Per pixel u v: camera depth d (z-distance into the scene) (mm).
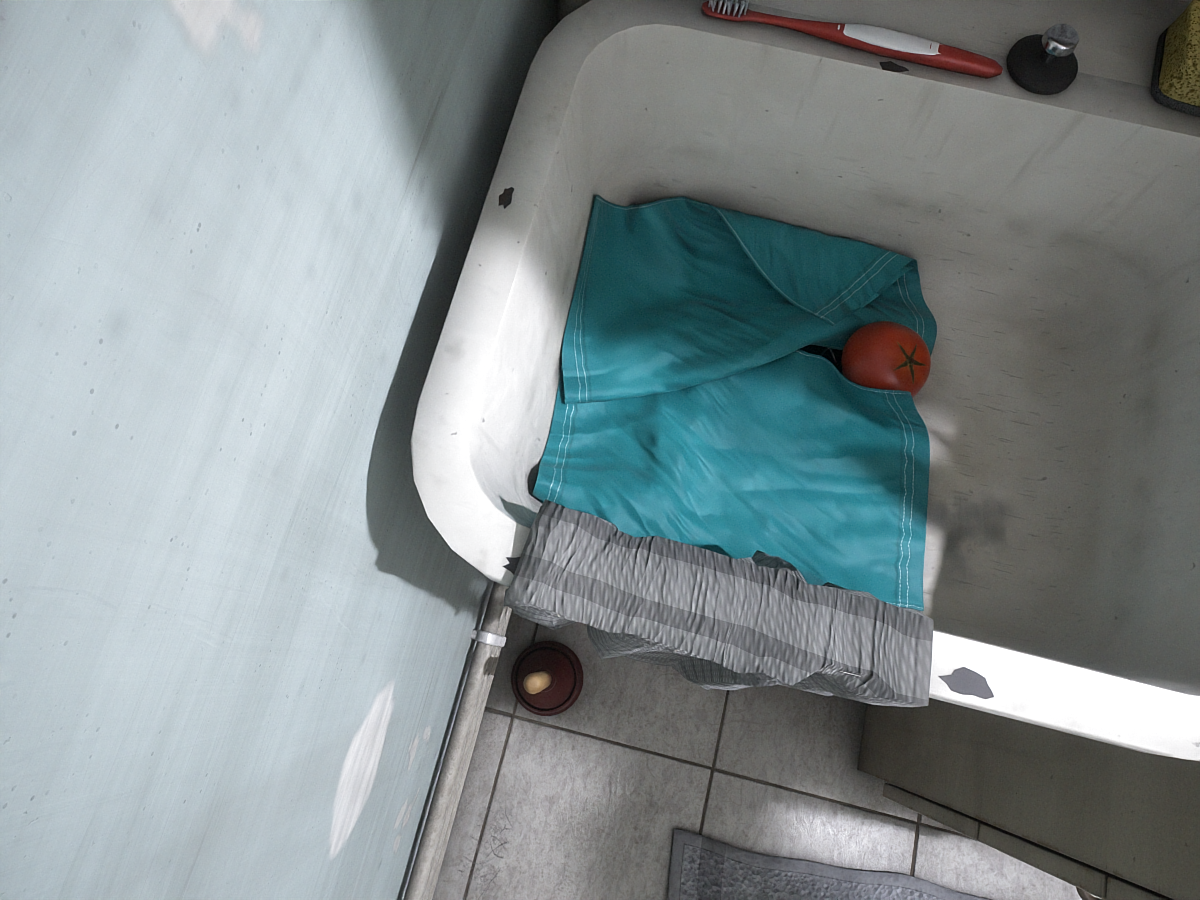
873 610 385
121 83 198
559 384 572
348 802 583
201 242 246
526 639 1158
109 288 212
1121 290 569
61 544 217
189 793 328
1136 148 482
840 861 1083
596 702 1135
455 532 396
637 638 403
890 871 1080
